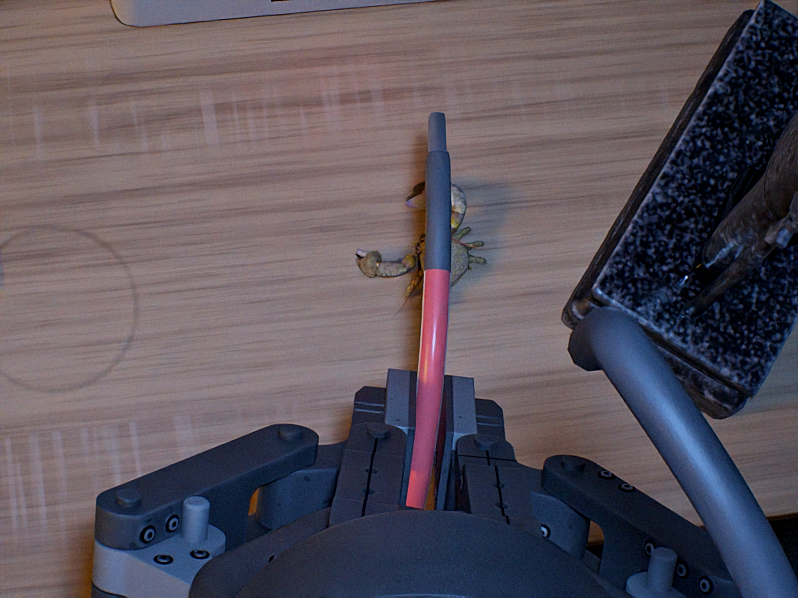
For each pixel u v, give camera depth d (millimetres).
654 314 519
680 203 528
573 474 362
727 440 550
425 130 560
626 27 575
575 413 546
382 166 556
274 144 554
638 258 523
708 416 551
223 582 306
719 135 533
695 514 544
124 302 539
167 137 551
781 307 524
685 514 543
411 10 568
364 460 345
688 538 339
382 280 549
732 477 206
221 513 343
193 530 331
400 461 347
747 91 538
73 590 519
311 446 362
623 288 520
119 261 541
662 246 524
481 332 548
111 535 324
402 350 545
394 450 364
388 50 564
